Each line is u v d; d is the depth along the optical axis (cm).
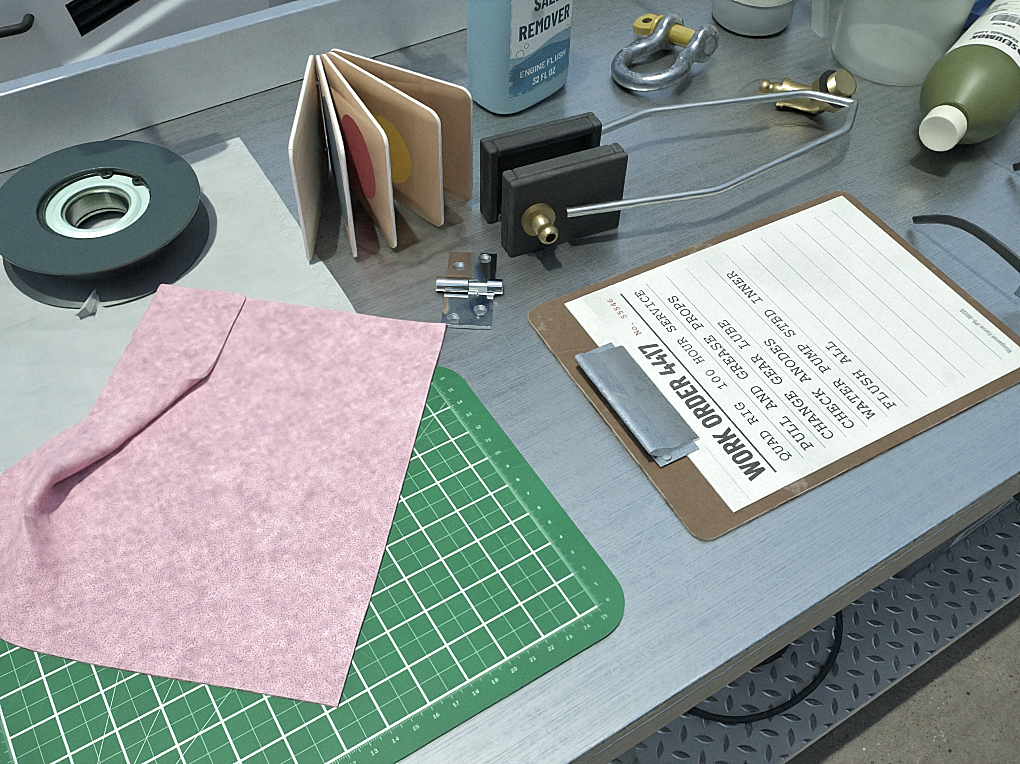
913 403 68.8
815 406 68.5
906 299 75.5
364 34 94.1
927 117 83.1
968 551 130.9
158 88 86.3
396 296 75.2
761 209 82.8
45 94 81.2
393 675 55.4
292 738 53.0
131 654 55.6
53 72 81.4
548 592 59.0
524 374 70.4
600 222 79.6
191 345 70.6
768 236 79.9
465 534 61.4
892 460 66.2
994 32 86.5
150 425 66.3
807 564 60.9
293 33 89.9
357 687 54.9
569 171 74.1
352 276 76.5
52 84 81.0
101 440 64.0
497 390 69.4
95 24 180.3
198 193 76.6
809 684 117.8
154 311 72.7
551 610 58.2
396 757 52.4
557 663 56.1
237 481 63.3
